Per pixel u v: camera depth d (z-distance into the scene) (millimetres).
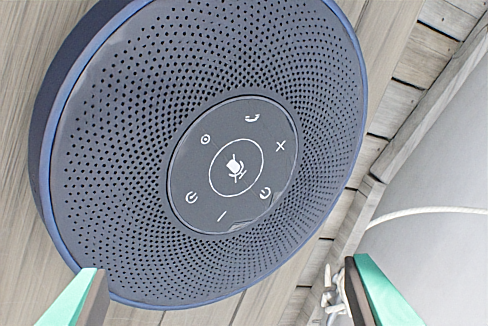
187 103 191
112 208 195
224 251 225
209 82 191
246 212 220
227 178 209
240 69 194
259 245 234
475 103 2097
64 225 194
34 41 191
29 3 185
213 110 194
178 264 218
